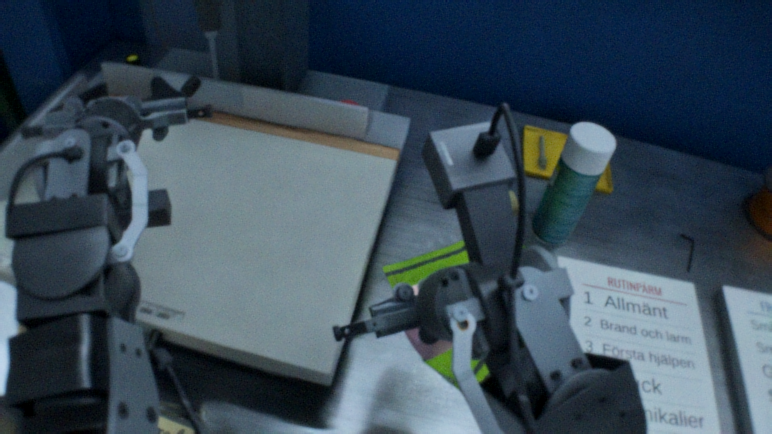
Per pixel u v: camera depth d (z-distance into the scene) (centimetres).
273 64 73.3
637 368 59.9
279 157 66.2
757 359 62.6
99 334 27.1
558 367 25.8
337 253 56.6
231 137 68.0
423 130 92.2
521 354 32.8
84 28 101.5
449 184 28.8
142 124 43.5
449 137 30.2
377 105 80.8
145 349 30.8
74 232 28.9
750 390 59.3
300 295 52.5
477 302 27.7
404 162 85.9
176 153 65.0
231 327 49.2
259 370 58.9
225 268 53.8
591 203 83.6
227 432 53.4
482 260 28.8
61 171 31.2
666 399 57.2
